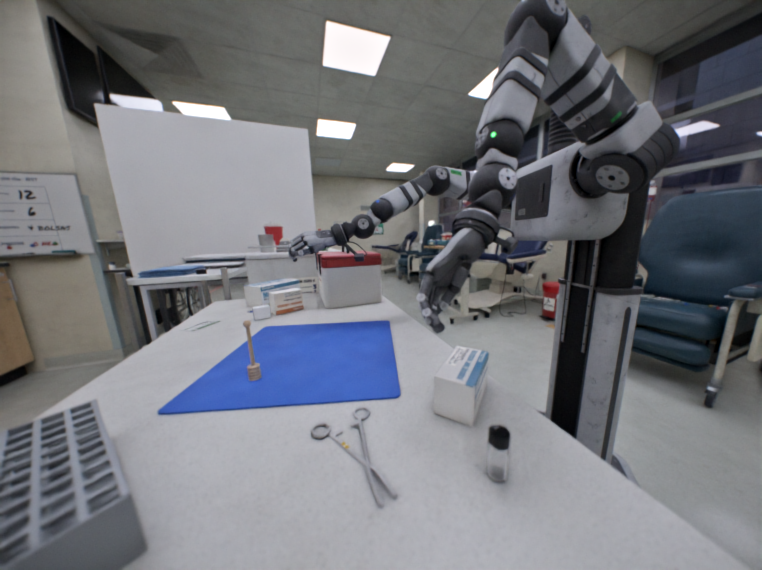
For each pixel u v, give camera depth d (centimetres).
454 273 35.5
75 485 19.3
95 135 205.8
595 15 203.4
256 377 43.6
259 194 181.4
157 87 282.7
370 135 433.7
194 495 24.1
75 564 16.6
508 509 22.3
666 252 195.3
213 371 47.0
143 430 32.7
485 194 33.1
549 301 286.0
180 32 210.1
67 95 178.4
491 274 327.6
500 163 35.0
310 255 118.6
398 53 242.2
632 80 246.9
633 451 112.2
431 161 590.3
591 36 225.4
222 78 271.8
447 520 21.5
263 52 235.9
